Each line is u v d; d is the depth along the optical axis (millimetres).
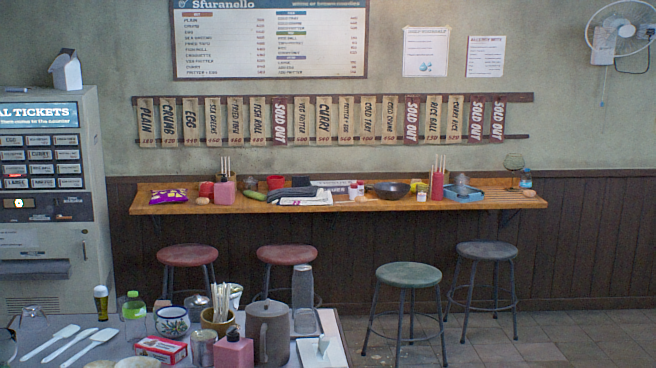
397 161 4093
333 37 3836
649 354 3927
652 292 4438
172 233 4181
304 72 3891
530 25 3872
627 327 4226
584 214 4247
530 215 4235
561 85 3987
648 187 4207
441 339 3765
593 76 3978
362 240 4244
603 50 3886
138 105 3902
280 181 3983
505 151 4100
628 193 4215
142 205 3821
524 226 4257
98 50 3823
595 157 4134
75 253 3788
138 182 4052
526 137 4060
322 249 4252
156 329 2416
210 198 3910
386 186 3986
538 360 3871
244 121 3981
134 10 3763
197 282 4290
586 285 4403
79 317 2570
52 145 3591
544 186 4179
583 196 4213
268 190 4079
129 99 3915
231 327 2147
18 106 3517
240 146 4027
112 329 2454
